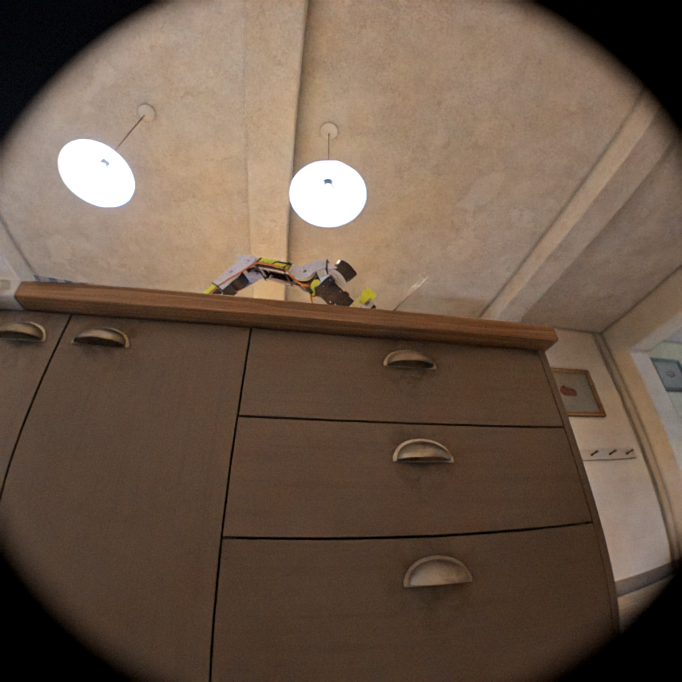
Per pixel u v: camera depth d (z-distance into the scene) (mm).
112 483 460
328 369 624
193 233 2539
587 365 3465
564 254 2540
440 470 555
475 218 2482
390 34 1518
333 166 1475
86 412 506
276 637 396
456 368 674
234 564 435
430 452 541
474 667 404
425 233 2596
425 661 403
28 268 2686
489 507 534
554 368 3317
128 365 562
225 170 2128
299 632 403
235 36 1499
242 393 571
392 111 1851
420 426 593
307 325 650
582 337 3686
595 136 1917
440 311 3405
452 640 422
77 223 2385
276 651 387
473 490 545
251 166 1937
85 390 524
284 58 1470
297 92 1614
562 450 612
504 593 464
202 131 1906
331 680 377
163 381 558
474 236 2623
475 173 2177
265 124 1736
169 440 509
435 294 3189
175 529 445
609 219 2247
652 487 2791
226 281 1007
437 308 3364
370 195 2317
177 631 379
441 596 452
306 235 2591
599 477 2770
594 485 2721
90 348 565
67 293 571
